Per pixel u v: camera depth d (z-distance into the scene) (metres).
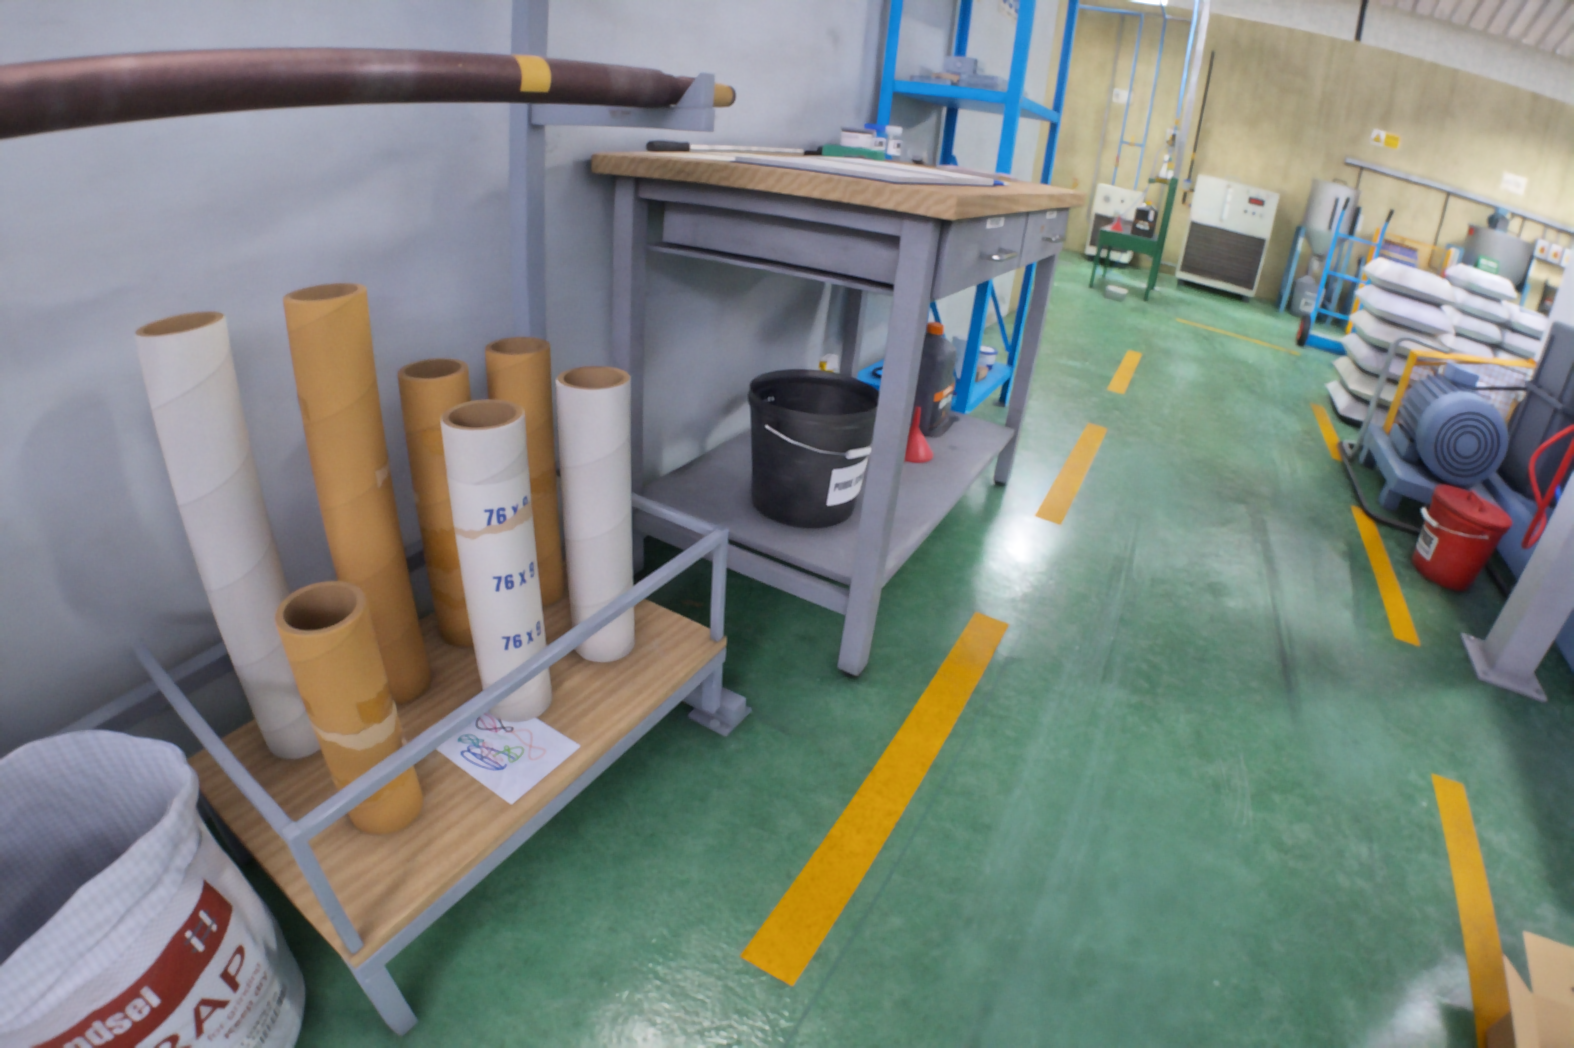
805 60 1.702
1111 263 7.513
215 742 0.601
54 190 0.548
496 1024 0.750
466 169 1.023
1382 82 5.625
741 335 1.873
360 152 0.863
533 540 0.874
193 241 0.709
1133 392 3.267
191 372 0.594
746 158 1.123
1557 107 4.782
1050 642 1.551
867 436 1.454
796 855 1.036
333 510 0.796
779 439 1.417
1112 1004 0.834
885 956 0.897
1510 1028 0.673
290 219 0.811
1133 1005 0.831
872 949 0.905
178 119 0.640
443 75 0.577
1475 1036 0.719
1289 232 6.668
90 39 0.521
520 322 1.142
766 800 1.124
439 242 1.029
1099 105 7.144
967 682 1.417
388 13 0.813
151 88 0.374
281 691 0.780
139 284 0.667
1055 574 1.800
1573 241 5.138
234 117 0.697
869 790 1.159
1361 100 5.801
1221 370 3.907
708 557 1.478
